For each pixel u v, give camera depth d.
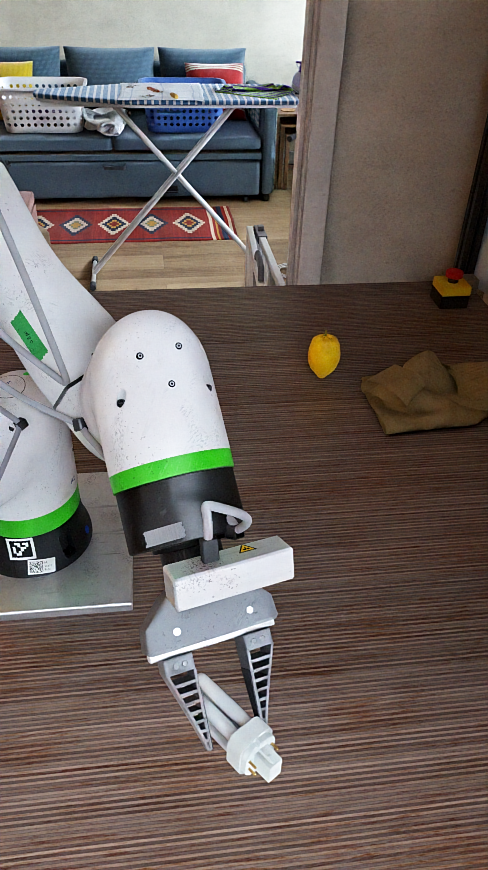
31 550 0.896
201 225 4.308
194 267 3.810
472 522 1.043
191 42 4.874
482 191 1.571
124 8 4.699
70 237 4.093
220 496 0.542
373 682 0.820
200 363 0.564
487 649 0.862
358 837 0.681
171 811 0.696
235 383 1.334
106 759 0.737
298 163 1.660
